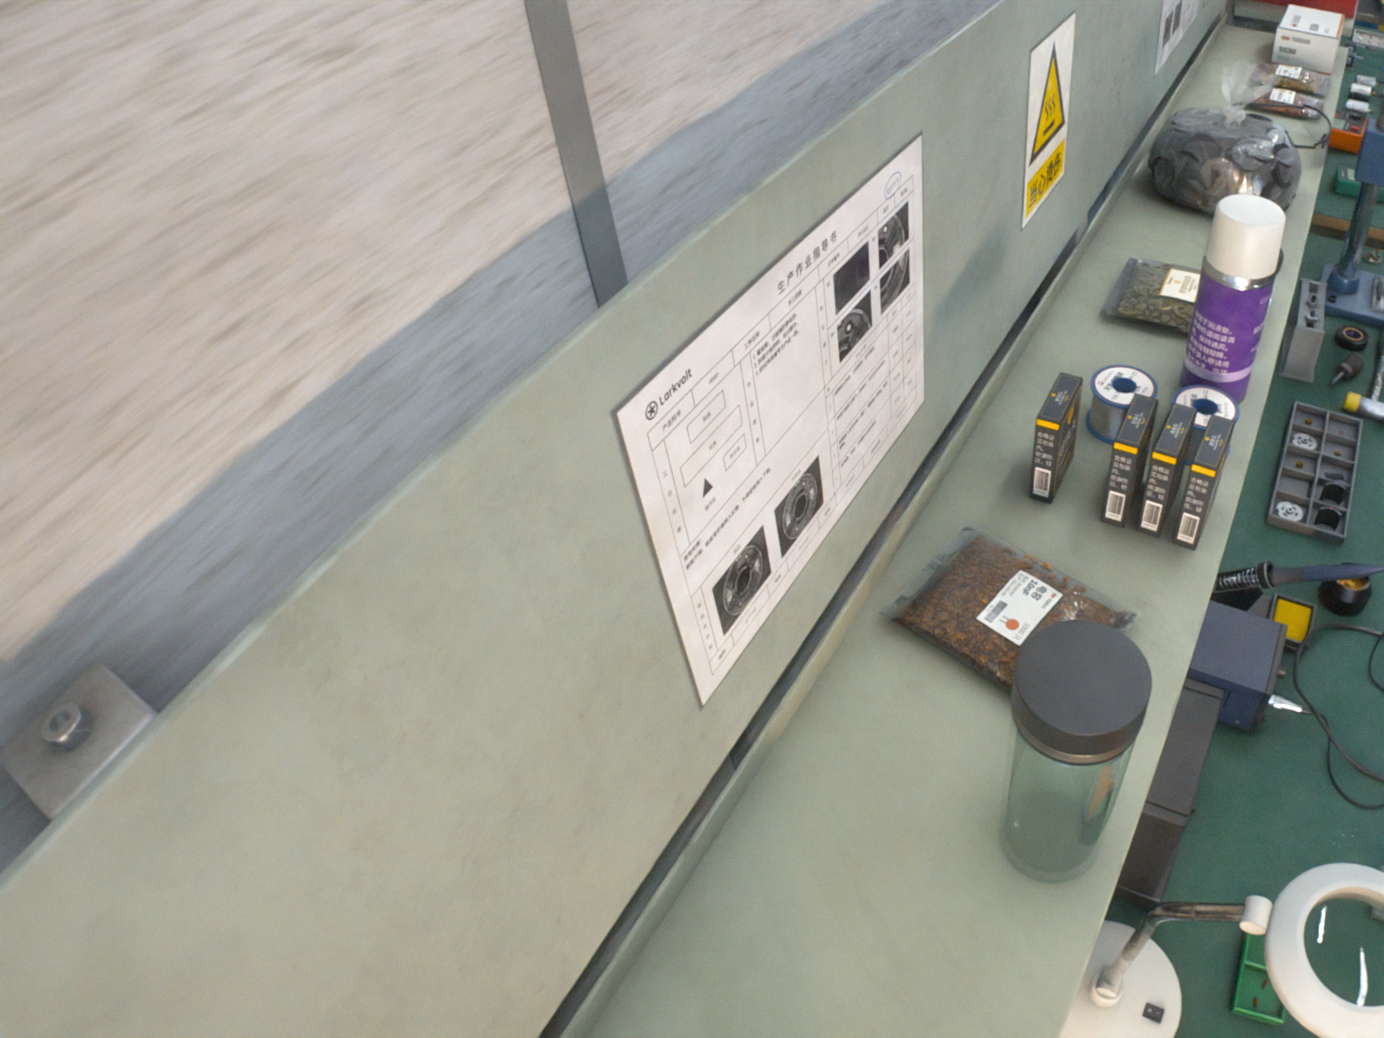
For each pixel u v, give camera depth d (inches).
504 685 14.01
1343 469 55.68
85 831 7.94
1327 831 38.99
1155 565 29.43
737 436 18.62
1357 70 107.02
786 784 24.29
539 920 16.45
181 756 8.92
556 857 16.51
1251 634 42.92
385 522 11.06
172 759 8.82
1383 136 59.97
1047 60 30.03
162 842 8.84
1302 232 44.64
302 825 10.76
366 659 11.26
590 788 17.04
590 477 14.72
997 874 22.30
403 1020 13.33
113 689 8.96
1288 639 45.71
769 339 18.70
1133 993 33.59
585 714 16.29
